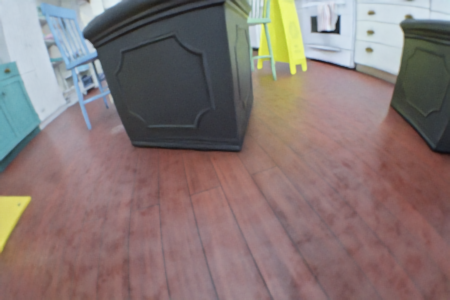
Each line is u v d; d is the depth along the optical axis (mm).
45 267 212
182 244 298
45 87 1418
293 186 383
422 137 411
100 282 219
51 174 545
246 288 218
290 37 1159
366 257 204
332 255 231
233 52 383
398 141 435
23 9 725
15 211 335
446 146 301
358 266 197
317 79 1112
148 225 339
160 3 287
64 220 343
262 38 1341
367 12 911
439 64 263
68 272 220
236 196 385
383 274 165
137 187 443
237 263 257
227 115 451
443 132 290
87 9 3074
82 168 554
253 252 271
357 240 238
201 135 514
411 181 294
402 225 220
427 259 135
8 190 464
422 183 274
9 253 200
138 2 282
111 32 353
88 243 292
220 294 214
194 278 240
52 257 241
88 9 3088
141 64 411
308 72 1312
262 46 1390
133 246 295
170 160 529
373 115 605
